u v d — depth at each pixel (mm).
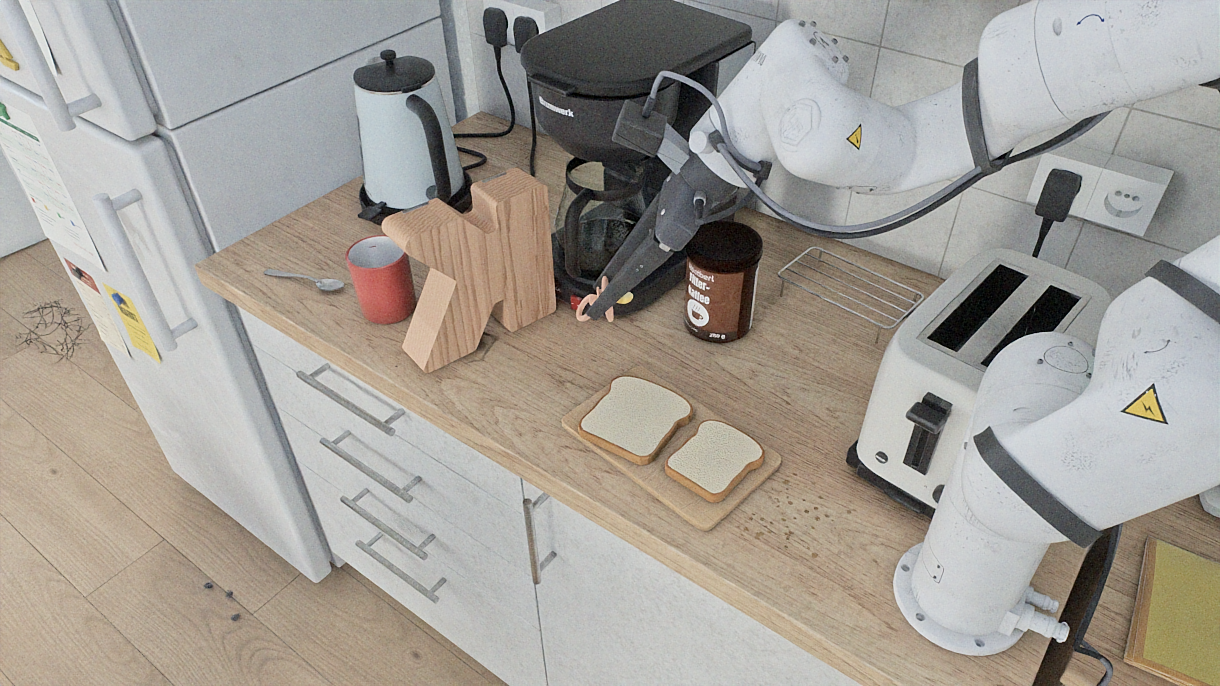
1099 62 525
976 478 608
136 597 1910
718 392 1070
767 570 877
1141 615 878
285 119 1355
